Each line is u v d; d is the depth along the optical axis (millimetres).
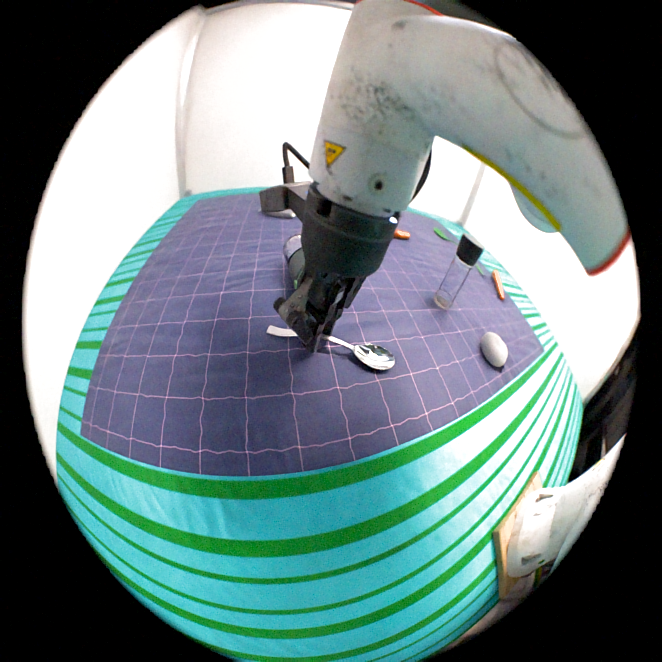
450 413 230
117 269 285
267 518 129
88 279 175
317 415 207
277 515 134
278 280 339
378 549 120
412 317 341
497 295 503
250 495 140
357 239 122
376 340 291
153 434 140
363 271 143
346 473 172
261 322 274
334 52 355
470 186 887
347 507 149
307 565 104
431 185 880
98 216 169
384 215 120
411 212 865
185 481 126
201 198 609
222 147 564
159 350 206
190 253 355
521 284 703
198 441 157
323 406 215
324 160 95
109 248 243
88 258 164
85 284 165
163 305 255
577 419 214
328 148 89
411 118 65
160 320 236
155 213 450
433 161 777
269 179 734
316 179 106
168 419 159
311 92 493
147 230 417
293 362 244
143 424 141
